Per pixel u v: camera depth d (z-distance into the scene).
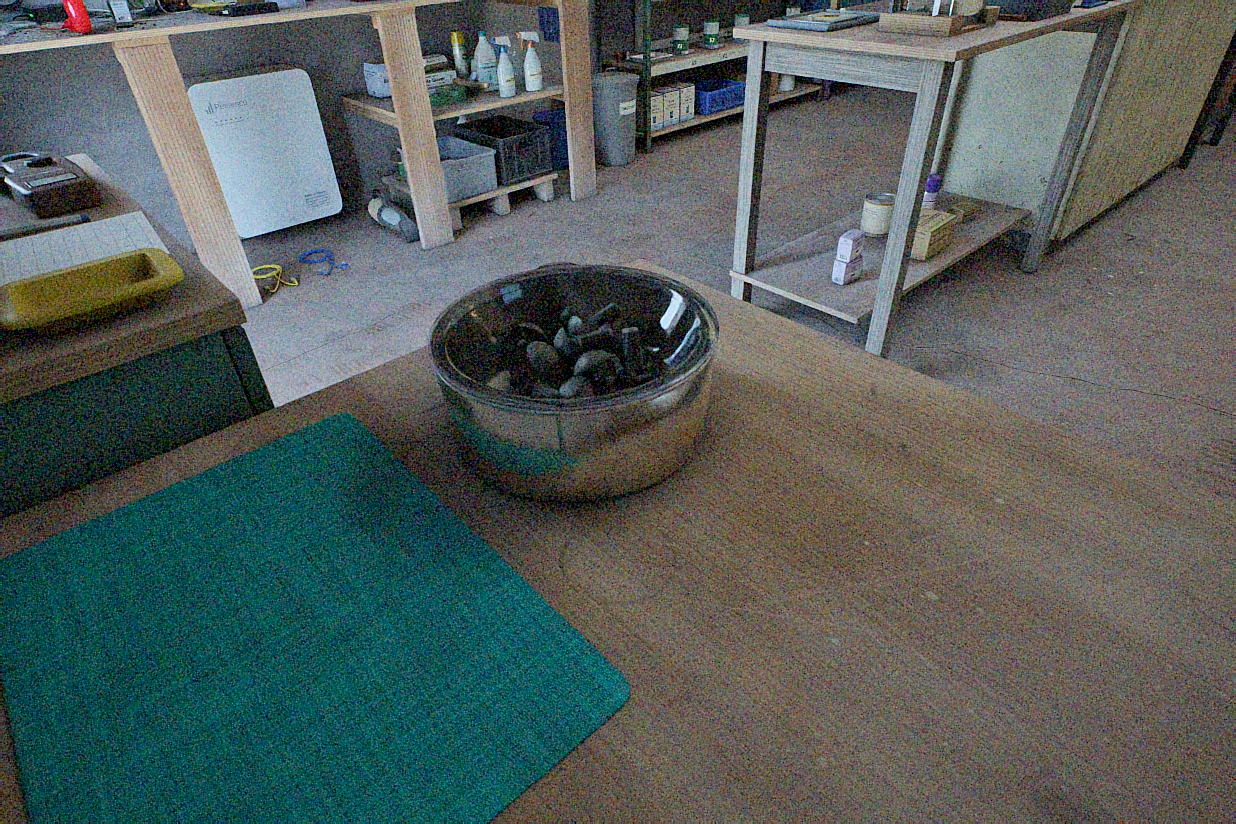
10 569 0.456
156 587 0.439
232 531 0.478
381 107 2.906
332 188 3.069
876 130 4.221
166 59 2.084
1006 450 0.523
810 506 0.481
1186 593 0.412
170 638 0.407
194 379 0.557
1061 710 0.356
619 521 0.476
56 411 0.502
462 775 0.337
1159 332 2.198
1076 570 0.428
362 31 3.073
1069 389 1.962
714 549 0.452
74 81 2.503
